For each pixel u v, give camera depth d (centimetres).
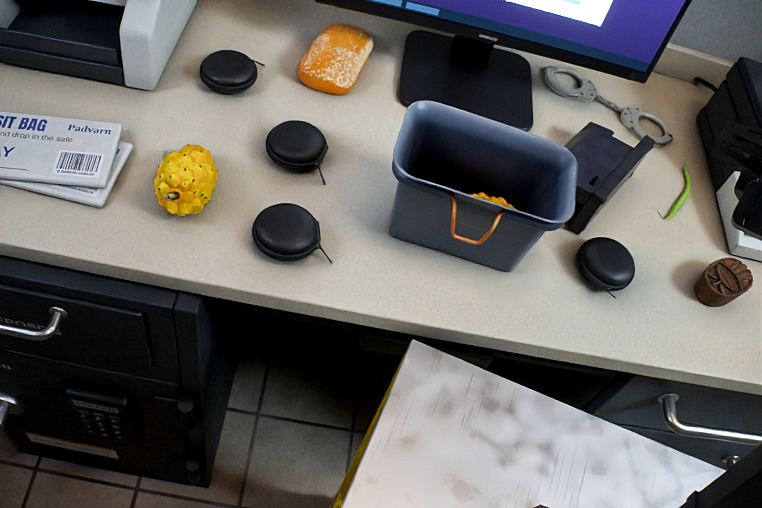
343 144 94.9
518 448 76.4
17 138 80.8
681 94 120.5
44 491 129.0
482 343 84.0
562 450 77.4
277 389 152.7
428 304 83.2
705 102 121.0
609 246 90.2
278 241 79.6
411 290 83.8
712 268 92.7
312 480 142.9
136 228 80.2
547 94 111.2
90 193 80.1
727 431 95.3
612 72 100.3
